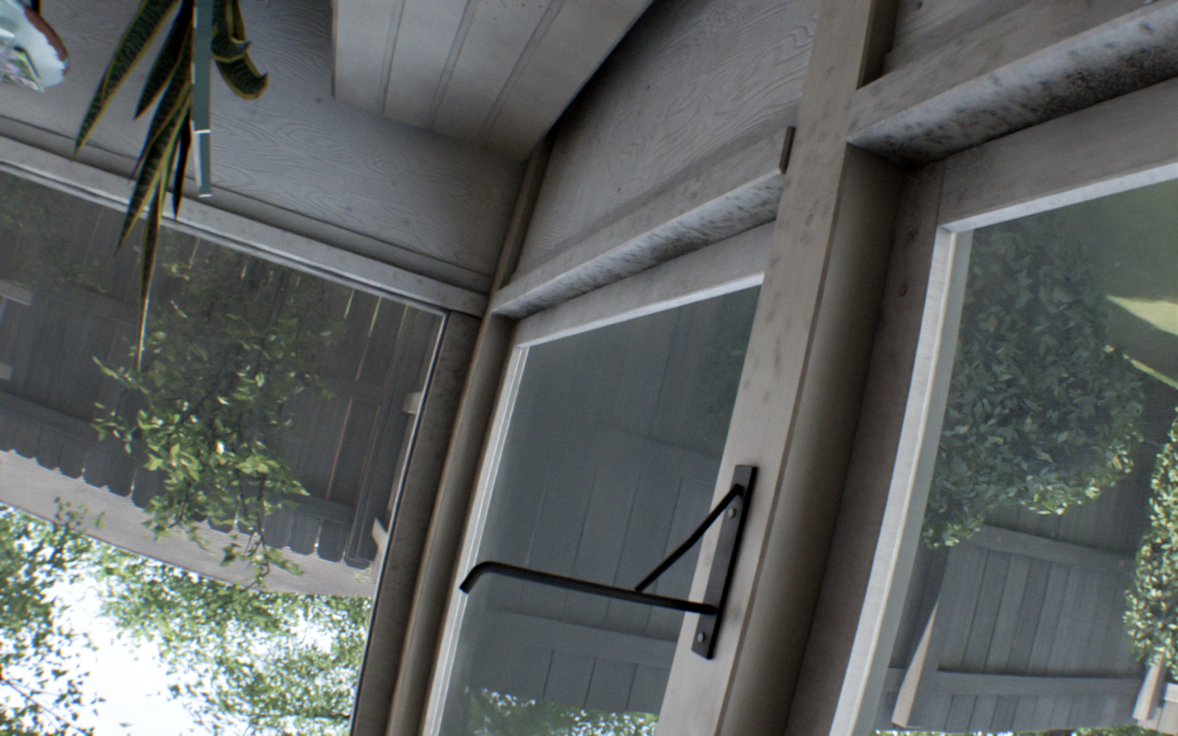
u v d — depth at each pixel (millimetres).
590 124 1514
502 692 1250
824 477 578
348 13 1188
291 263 1630
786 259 645
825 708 519
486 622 1436
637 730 821
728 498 593
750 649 544
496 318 1697
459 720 1433
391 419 3822
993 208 522
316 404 3790
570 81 1295
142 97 1394
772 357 621
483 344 1682
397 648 1639
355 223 1675
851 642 521
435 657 1558
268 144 1601
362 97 1520
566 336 1479
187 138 1425
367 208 1688
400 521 1670
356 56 1341
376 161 1702
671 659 806
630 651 893
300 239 1596
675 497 909
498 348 1694
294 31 1632
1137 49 391
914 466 613
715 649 566
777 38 853
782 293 635
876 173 618
